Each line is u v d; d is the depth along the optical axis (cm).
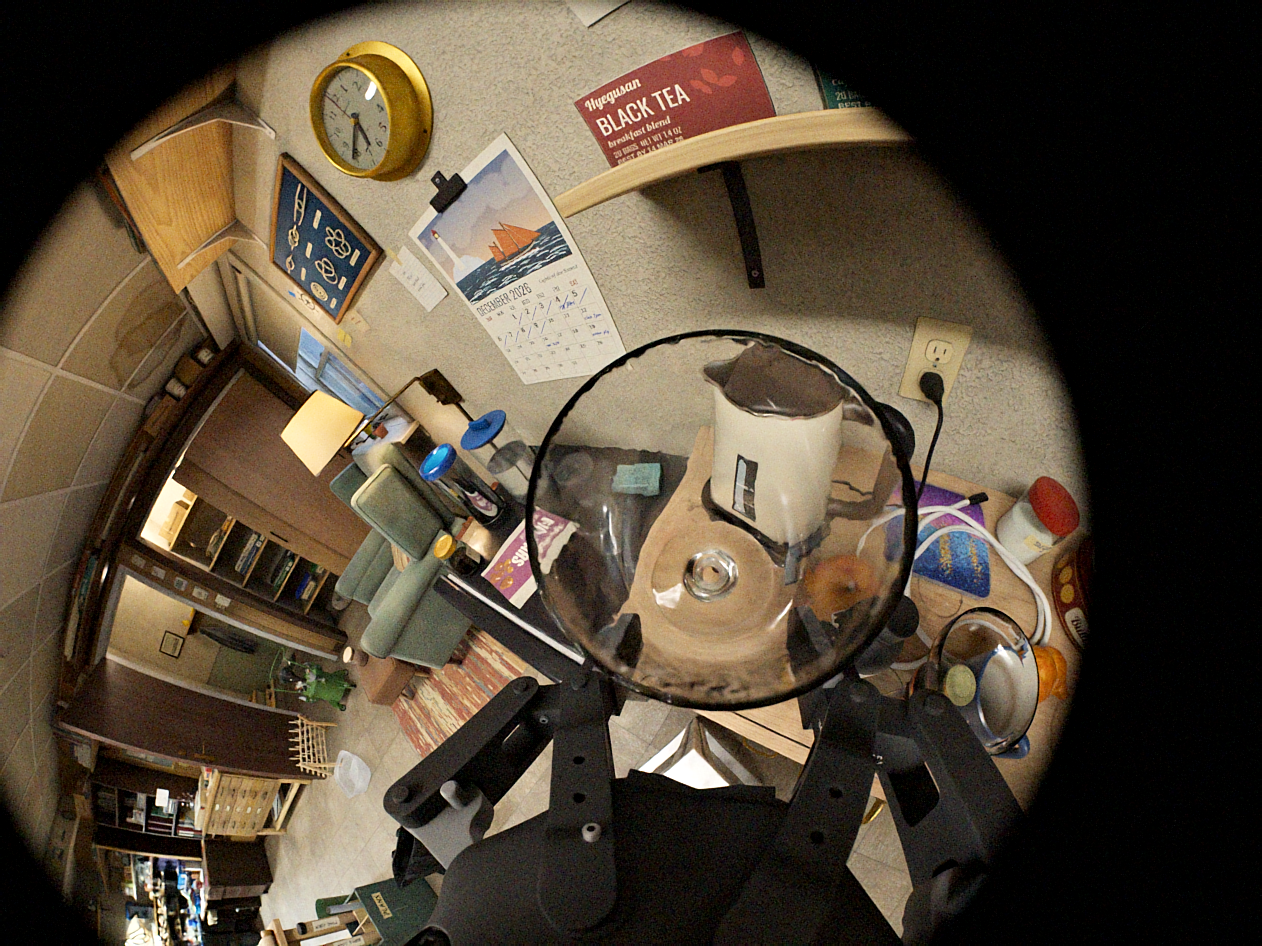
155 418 92.1
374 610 160.7
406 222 31.3
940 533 14.4
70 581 66.8
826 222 8.8
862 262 9.3
